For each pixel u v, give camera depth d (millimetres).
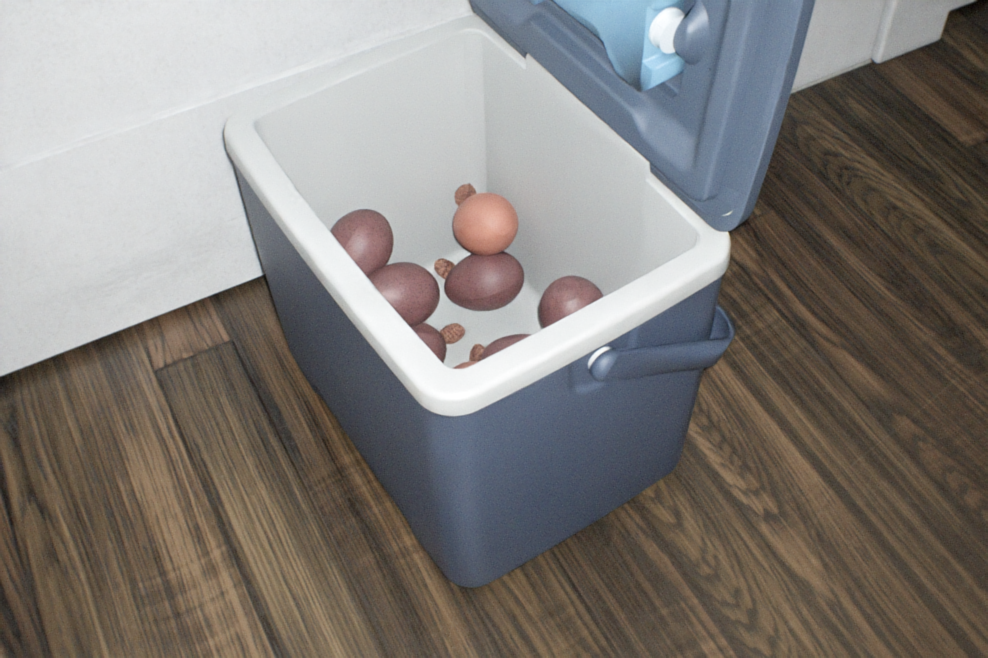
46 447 1100
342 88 975
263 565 1013
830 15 1335
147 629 978
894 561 998
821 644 952
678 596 983
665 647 955
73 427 1114
